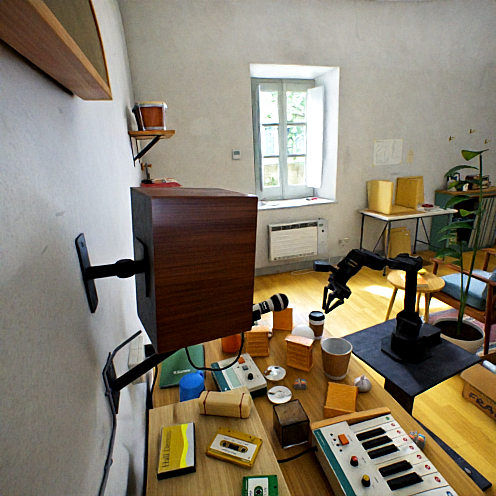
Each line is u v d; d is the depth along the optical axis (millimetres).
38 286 333
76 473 380
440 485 688
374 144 3855
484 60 3987
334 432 795
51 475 325
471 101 4108
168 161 3207
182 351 1231
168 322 521
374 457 740
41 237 358
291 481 742
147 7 2793
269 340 1300
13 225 297
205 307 550
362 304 3105
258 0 3035
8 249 282
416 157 4094
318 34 3291
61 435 344
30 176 351
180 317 530
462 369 1264
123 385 602
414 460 733
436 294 2627
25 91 383
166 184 2117
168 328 523
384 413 863
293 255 3836
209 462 620
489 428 1730
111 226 848
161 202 467
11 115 335
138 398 889
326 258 4107
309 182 4114
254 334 1178
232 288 570
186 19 2901
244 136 3363
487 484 1478
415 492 673
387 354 1376
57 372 351
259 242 3764
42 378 314
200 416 733
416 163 4121
